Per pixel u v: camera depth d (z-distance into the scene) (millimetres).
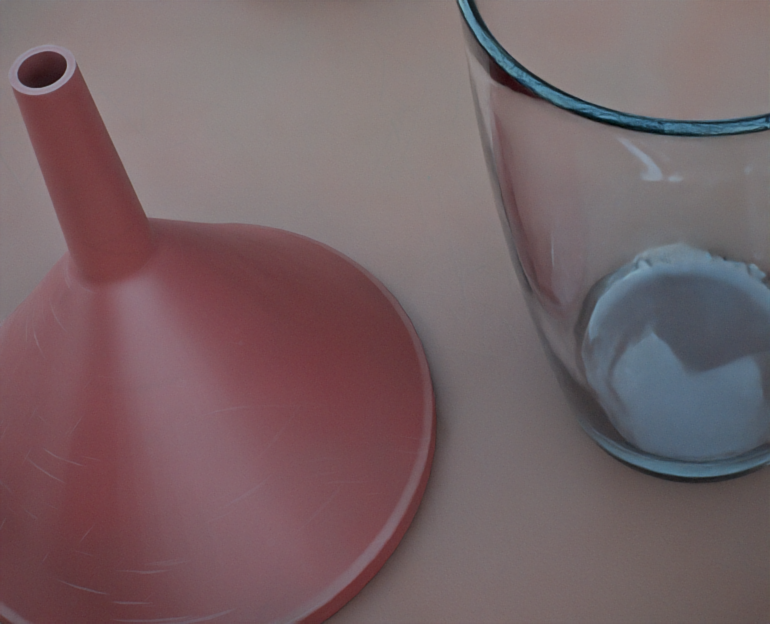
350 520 366
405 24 482
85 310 343
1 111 476
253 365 355
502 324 412
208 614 356
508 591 367
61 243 442
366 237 433
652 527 373
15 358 363
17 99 307
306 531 360
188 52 483
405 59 473
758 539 369
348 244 433
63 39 492
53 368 350
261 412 355
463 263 425
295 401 361
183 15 493
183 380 347
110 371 344
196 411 348
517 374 402
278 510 357
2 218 450
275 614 359
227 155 456
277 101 467
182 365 346
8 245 444
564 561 370
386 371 385
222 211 444
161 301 344
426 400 391
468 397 400
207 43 485
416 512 381
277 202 444
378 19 484
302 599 361
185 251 352
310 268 392
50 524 357
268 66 476
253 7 492
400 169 447
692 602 361
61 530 356
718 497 376
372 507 370
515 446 390
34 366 355
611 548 371
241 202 445
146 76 479
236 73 476
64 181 319
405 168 447
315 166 451
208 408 349
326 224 438
